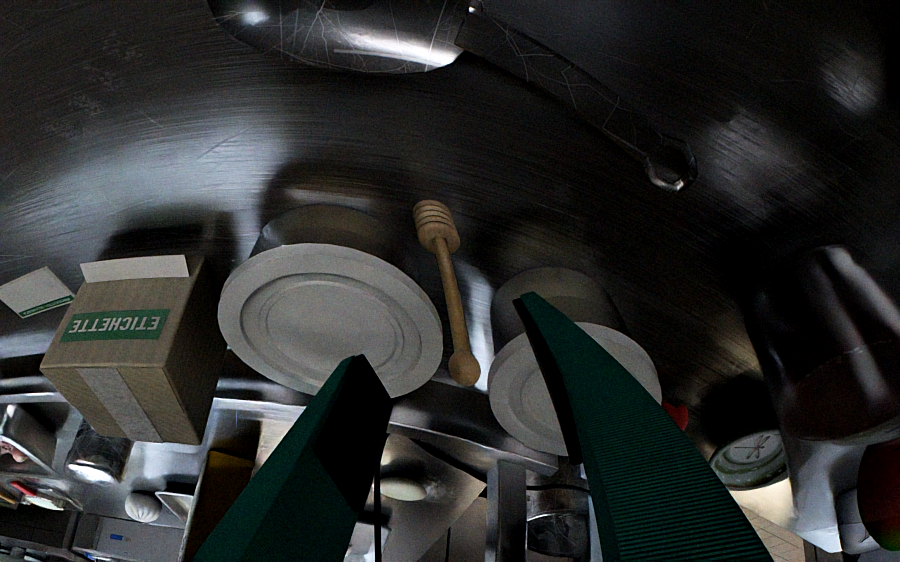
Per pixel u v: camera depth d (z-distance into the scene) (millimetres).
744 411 87
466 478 438
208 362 261
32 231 202
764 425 73
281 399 316
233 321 191
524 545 257
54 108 107
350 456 62
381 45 53
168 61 82
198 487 568
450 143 87
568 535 642
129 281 218
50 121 115
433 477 467
